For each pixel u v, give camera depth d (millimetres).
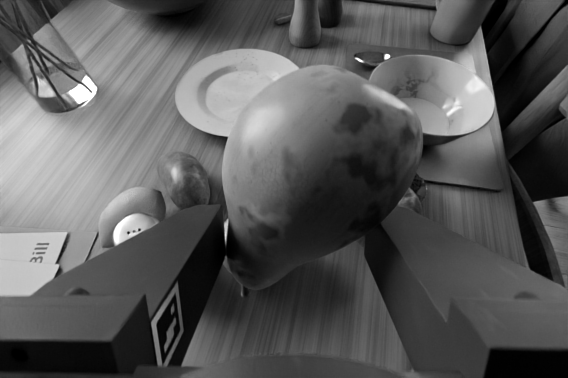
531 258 428
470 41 568
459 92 424
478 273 81
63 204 394
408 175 98
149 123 469
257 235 108
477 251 92
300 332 309
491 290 74
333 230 98
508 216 374
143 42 584
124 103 494
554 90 396
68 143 450
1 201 398
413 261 87
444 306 69
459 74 420
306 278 338
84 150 442
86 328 55
